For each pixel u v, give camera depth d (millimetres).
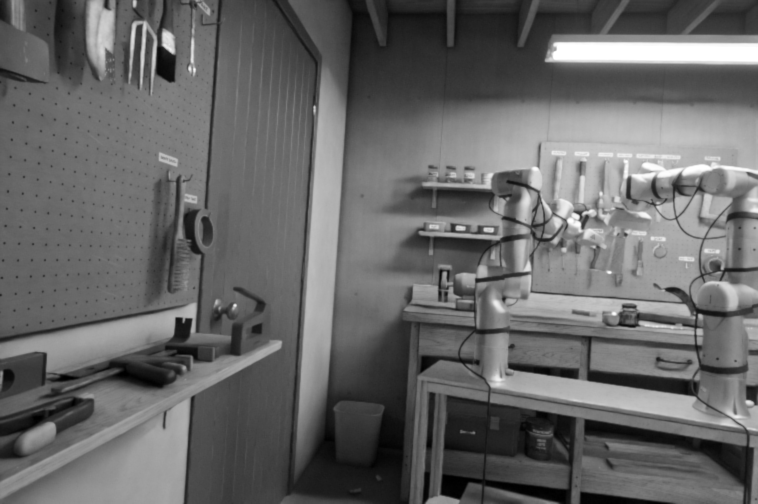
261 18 1667
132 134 1000
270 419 2018
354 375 3001
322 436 2963
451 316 2276
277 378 2072
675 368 2172
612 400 1676
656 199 2031
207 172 1363
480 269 1888
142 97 1024
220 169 1443
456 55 2948
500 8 2861
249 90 1610
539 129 2876
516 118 2895
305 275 2342
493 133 2912
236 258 1592
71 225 854
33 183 771
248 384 1761
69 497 927
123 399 735
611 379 2801
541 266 2837
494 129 2911
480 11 2910
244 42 1548
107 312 960
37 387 762
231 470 1661
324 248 2718
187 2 1167
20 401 698
